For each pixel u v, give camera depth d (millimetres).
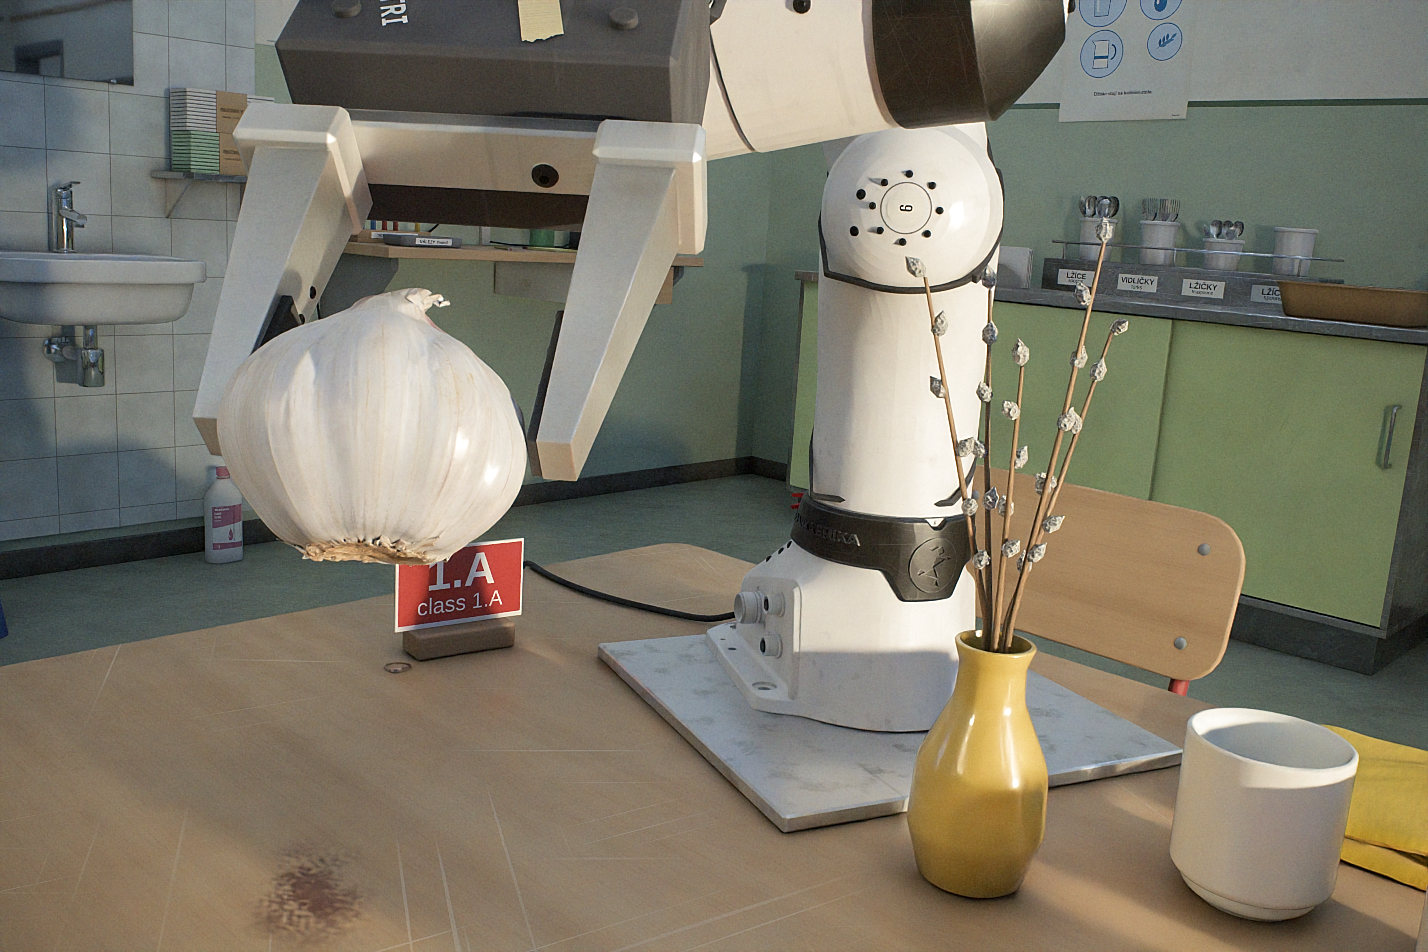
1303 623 3139
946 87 408
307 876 622
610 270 237
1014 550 608
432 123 266
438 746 784
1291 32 3480
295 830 667
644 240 242
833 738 807
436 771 749
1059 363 3474
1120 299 3434
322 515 199
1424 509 3016
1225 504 3209
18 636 2722
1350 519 3001
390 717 823
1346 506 3004
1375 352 2926
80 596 3016
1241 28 3573
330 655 928
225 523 3343
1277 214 3557
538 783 742
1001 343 3594
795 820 699
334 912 592
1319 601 3069
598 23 262
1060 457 3500
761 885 643
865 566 816
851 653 827
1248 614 3234
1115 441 3382
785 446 4928
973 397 814
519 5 266
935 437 802
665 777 761
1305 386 3043
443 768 753
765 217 4863
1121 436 3368
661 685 881
